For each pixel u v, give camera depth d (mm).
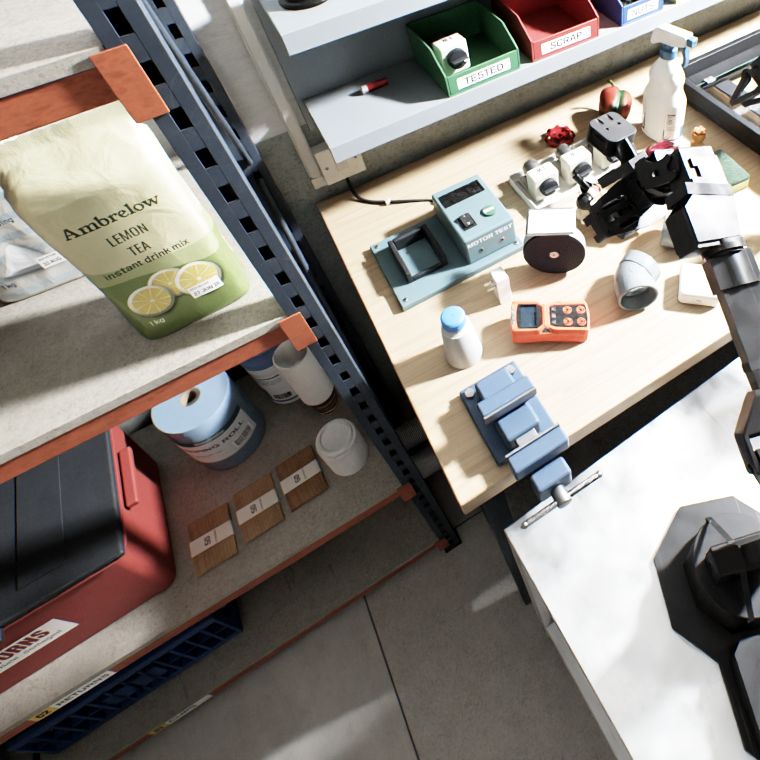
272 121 1112
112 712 1306
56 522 1013
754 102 1150
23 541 996
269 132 1122
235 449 1258
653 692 773
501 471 846
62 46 498
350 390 1000
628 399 912
